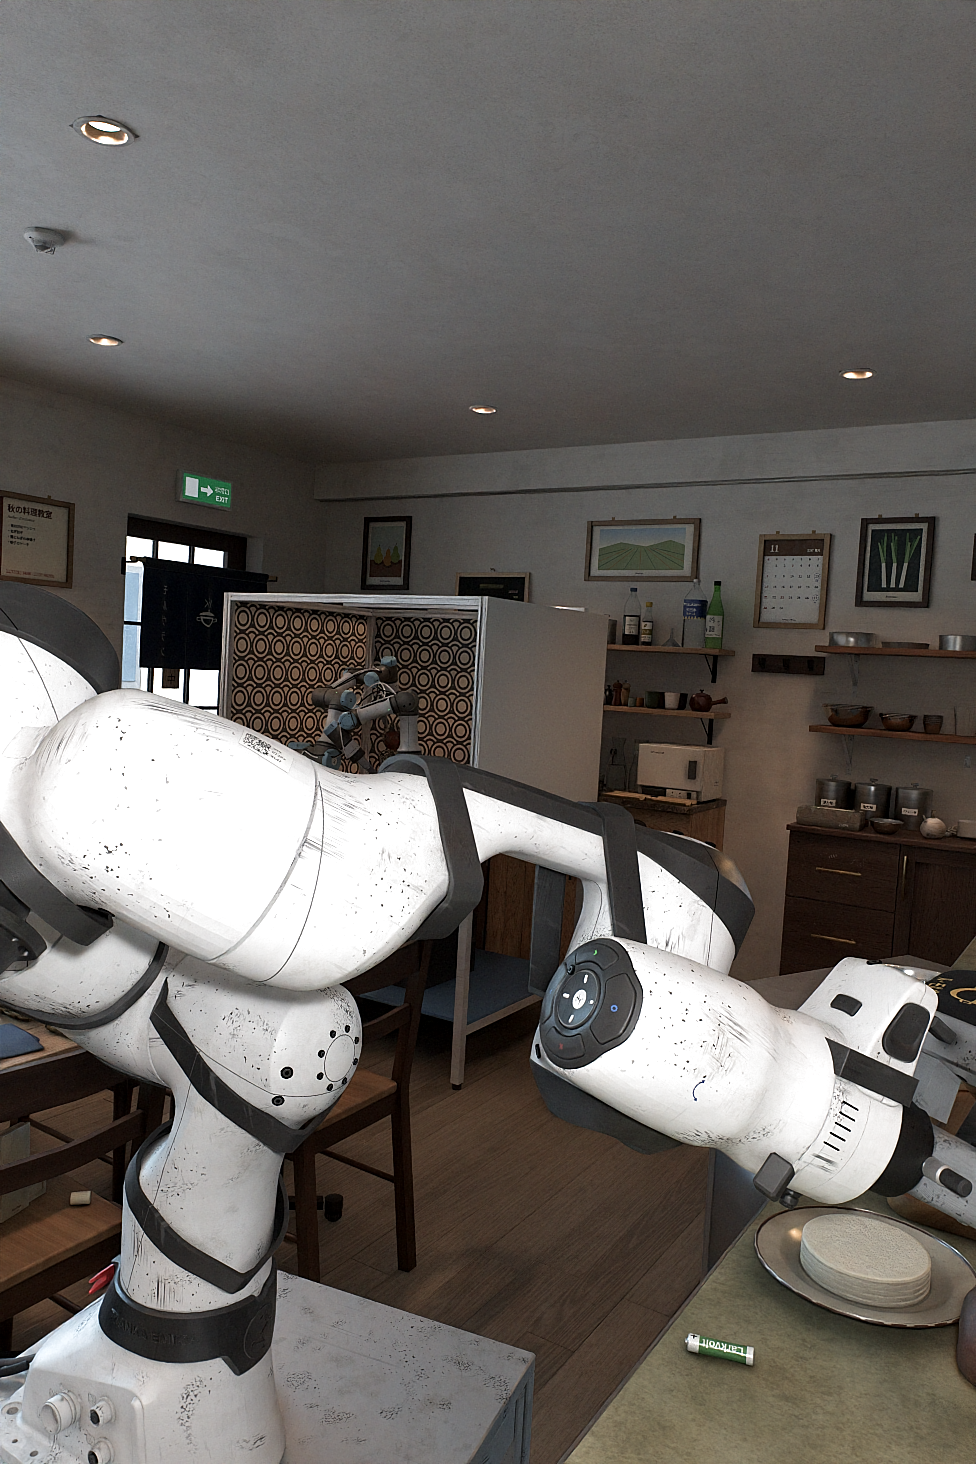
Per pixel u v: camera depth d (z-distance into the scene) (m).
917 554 4.381
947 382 3.685
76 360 4.031
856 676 4.523
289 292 3.142
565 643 3.998
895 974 0.579
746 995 0.547
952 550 4.318
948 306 2.956
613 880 0.600
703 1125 0.527
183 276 3.056
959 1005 0.999
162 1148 0.772
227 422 4.977
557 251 2.721
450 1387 0.896
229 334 3.592
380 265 2.886
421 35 1.816
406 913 0.518
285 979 0.506
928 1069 0.594
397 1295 2.443
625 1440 0.621
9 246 2.898
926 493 4.366
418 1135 3.274
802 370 3.639
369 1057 3.893
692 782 4.609
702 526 4.878
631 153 2.187
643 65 1.868
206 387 4.335
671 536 4.951
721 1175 2.240
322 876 0.488
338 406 4.536
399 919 0.515
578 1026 0.532
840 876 4.158
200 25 1.822
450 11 1.744
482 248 2.729
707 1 1.682
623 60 1.856
